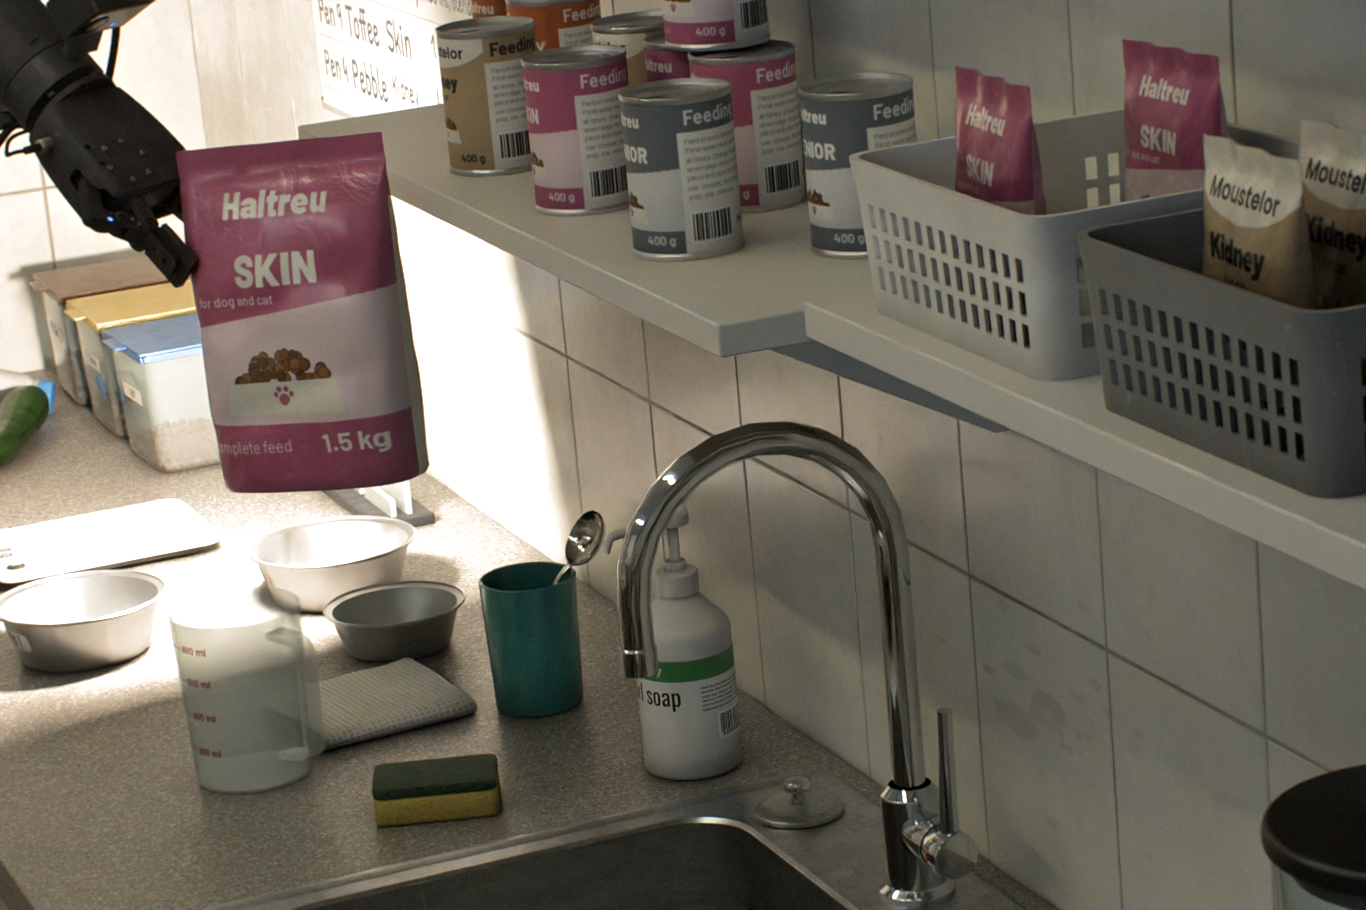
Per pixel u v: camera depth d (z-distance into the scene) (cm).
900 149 212.9
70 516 376.0
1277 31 210.5
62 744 308.9
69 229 437.7
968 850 254.4
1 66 286.4
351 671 320.7
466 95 281.7
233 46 422.3
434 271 366.9
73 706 318.1
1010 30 241.3
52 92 285.6
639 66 276.8
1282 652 222.9
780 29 276.2
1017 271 194.6
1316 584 217.6
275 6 403.0
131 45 435.8
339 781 294.5
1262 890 230.6
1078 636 248.4
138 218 282.1
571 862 276.7
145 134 286.9
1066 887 257.0
